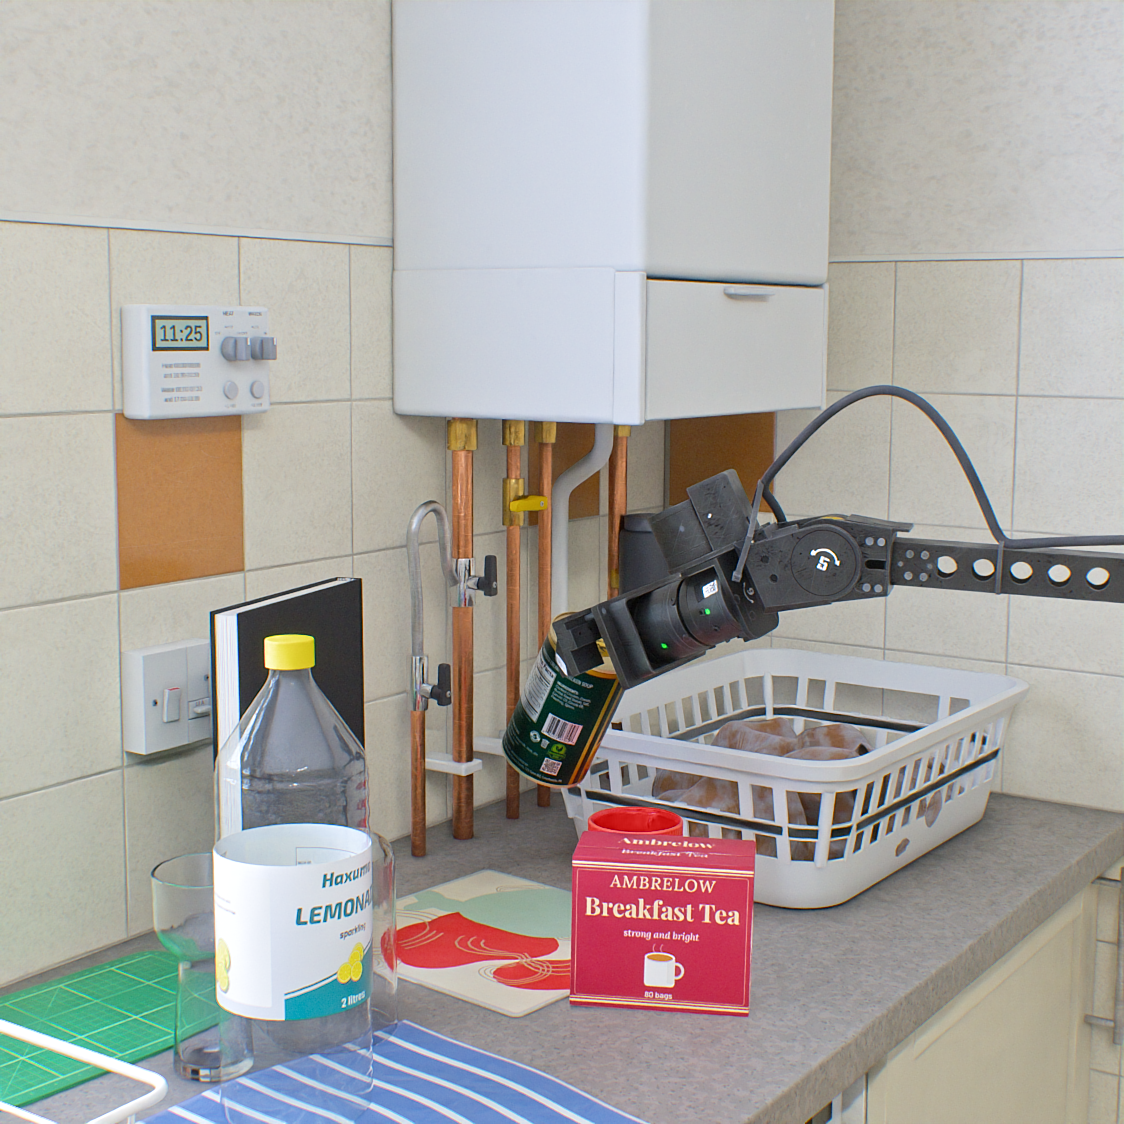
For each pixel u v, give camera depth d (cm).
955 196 198.2
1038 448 195.9
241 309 153.8
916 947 151.8
